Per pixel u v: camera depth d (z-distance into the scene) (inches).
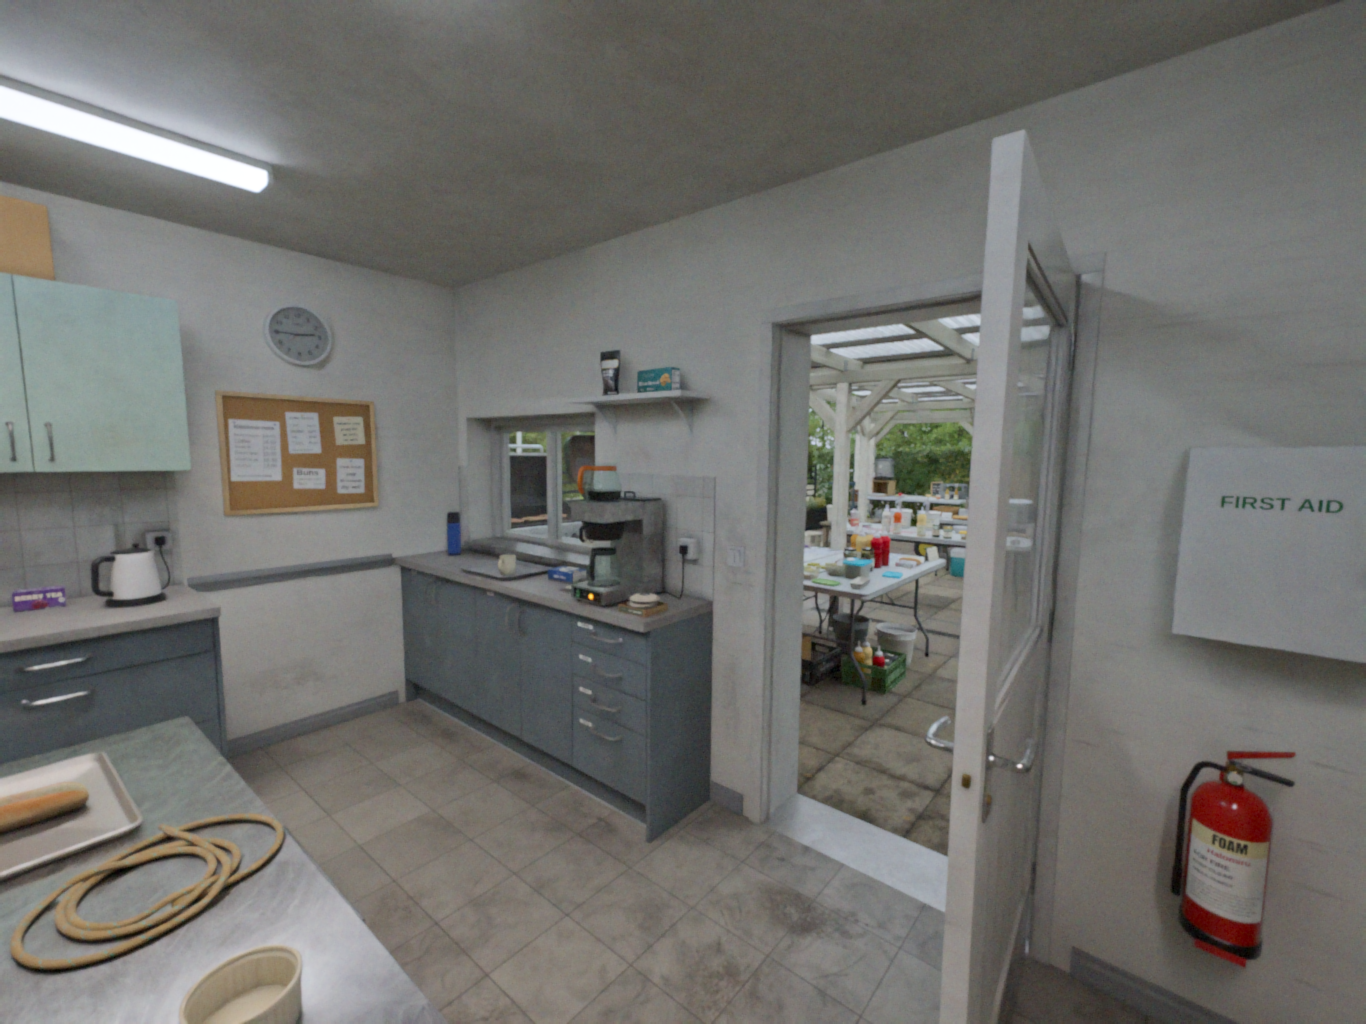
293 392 122.86
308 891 35.33
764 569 94.75
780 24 55.52
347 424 130.66
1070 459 67.50
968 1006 42.22
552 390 125.89
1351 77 53.03
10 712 81.09
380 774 113.36
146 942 31.81
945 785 111.60
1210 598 56.73
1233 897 56.87
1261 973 61.14
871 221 80.29
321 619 130.12
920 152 75.74
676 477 105.24
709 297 98.19
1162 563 63.42
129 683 89.82
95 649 86.76
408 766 116.23
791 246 88.06
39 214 87.36
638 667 92.75
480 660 122.36
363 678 137.86
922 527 233.25
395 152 80.20
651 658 91.09
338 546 131.57
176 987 29.20
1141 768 65.95
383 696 141.40
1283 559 53.46
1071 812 70.53
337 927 32.72
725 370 97.22
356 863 89.27
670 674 94.90
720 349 97.55
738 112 69.71
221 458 114.02
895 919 79.59
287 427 122.13
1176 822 64.40
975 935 42.73
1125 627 65.85
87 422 91.42
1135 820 66.67
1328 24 53.67
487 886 84.70
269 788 108.66
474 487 151.22
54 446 89.03
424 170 85.19
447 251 119.73
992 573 38.70
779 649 99.52
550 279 123.59
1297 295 55.87
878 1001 67.84
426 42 58.60
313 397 124.98
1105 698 67.52
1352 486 50.58
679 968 71.70
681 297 101.93
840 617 189.51
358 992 28.88
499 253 120.46
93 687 86.78
